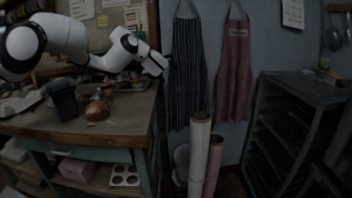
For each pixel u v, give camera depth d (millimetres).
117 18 909
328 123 621
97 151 513
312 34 825
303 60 905
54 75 1074
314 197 717
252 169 1024
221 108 995
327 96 449
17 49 184
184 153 970
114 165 803
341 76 562
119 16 904
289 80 675
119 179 731
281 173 677
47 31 282
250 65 923
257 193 881
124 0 864
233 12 824
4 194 279
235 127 1108
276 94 895
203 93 979
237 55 901
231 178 1206
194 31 829
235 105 1005
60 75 1074
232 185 1131
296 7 734
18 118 553
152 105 660
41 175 672
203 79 945
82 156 528
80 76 3665
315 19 779
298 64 919
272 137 998
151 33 932
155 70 735
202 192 656
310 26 805
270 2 779
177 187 983
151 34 935
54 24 294
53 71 1020
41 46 238
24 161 746
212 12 831
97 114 535
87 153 520
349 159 253
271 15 811
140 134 465
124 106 662
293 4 730
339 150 303
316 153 546
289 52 892
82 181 669
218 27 862
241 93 944
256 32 860
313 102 444
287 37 855
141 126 508
